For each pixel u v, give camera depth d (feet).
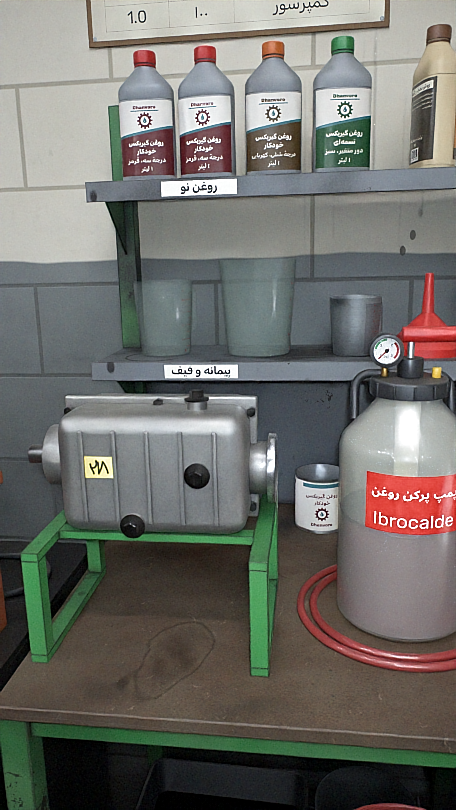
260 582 2.655
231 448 2.751
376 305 3.764
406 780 5.190
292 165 3.751
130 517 2.828
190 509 2.834
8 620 3.964
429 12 3.911
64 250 4.546
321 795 4.310
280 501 4.644
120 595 3.449
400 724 2.458
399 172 3.453
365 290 4.341
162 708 2.579
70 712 2.576
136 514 2.861
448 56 3.397
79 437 2.809
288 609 3.272
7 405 4.880
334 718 2.499
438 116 3.448
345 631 3.070
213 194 3.603
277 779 4.947
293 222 4.300
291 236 4.322
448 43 3.472
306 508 4.145
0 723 2.672
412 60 3.984
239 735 2.494
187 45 4.131
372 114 4.084
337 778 4.405
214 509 2.806
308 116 4.136
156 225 4.422
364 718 2.495
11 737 2.682
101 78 4.246
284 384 4.441
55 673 2.814
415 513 2.770
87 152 4.368
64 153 4.390
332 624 3.130
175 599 3.395
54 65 4.265
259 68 3.670
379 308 3.797
